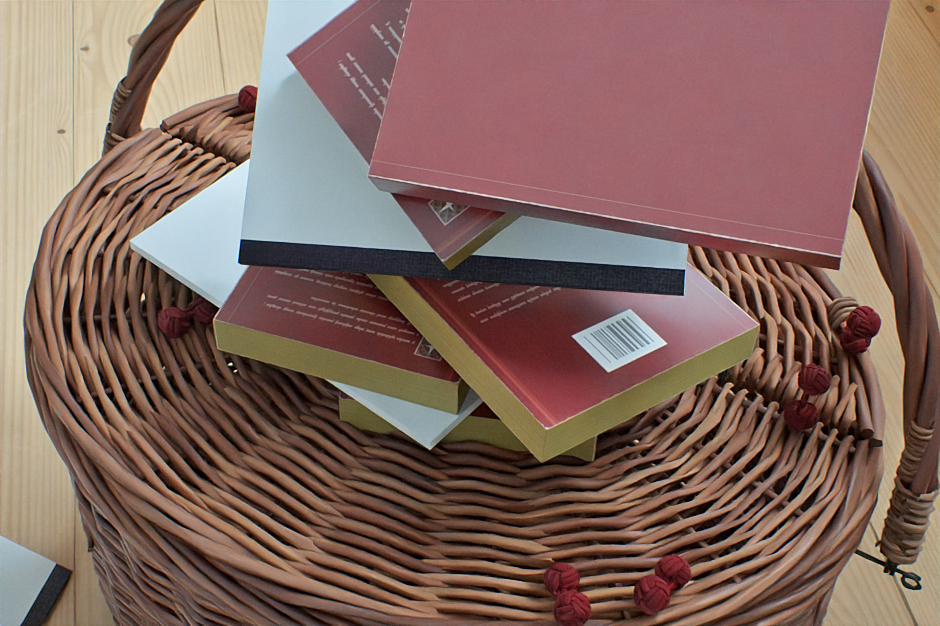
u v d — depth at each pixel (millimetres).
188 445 636
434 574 596
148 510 616
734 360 616
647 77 562
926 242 1093
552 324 601
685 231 547
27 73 1216
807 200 540
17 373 991
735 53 557
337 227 618
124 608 734
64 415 648
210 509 619
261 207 625
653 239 598
